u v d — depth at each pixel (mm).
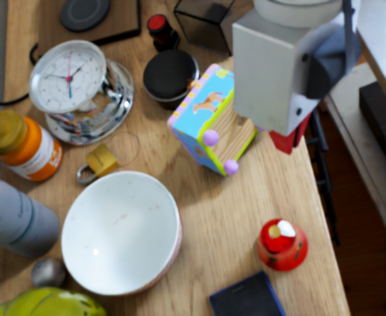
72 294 583
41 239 677
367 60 849
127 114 755
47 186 750
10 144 666
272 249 567
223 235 643
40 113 810
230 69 741
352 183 1489
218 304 599
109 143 749
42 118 805
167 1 829
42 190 749
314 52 364
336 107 1436
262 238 574
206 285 624
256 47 356
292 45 336
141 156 724
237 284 603
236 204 655
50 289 585
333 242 1437
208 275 628
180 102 719
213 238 645
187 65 713
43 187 751
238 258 626
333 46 370
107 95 726
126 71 786
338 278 584
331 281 585
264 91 379
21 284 697
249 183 661
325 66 361
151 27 738
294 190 641
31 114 814
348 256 1411
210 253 639
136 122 750
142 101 763
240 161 678
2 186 606
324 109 1571
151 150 724
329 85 368
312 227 616
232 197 660
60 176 750
